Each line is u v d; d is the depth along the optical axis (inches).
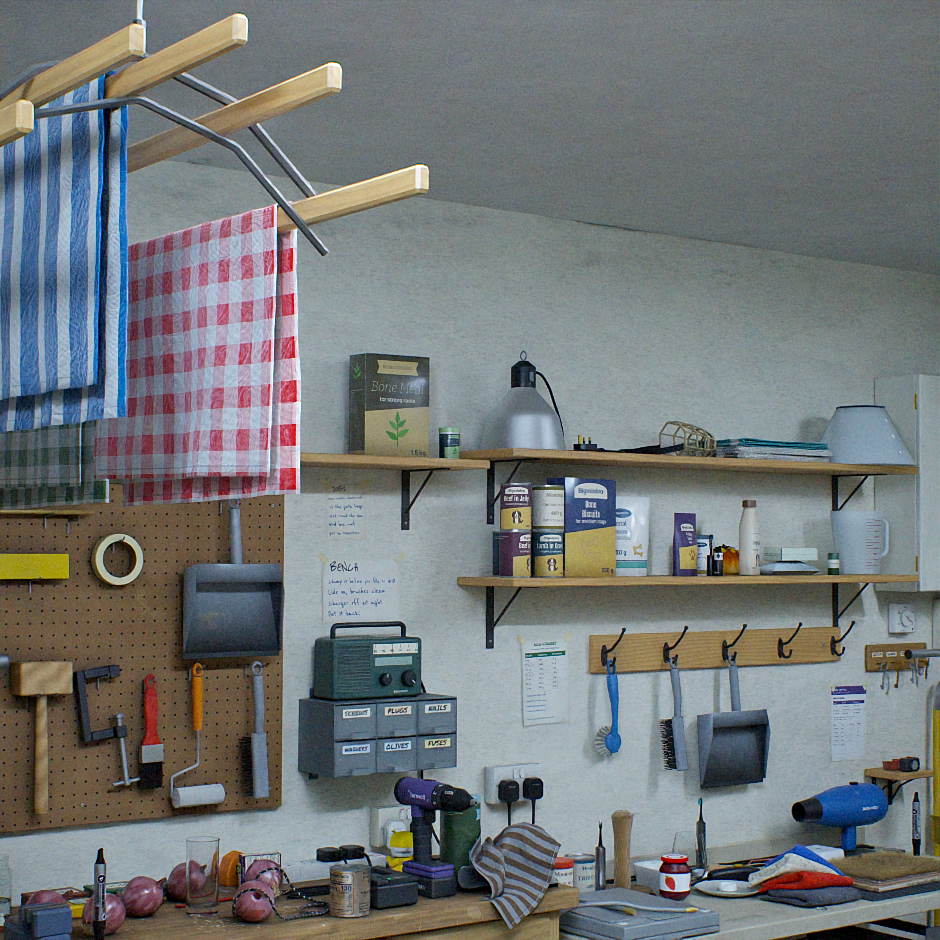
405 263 162.15
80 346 74.50
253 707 150.11
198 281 83.25
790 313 192.69
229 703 148.74
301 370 155.15
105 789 141.78
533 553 162.47
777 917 156.93
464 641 164.86
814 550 184.18
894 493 197.58
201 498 84.94
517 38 112.05
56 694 139.53
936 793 202.10
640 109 130.05
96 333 72.51
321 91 67.46
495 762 166.69
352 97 127.01
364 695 152.75
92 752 141.21
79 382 74.45
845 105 128.56
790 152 143.93
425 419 157.13
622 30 110.19
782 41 112.40
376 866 142.66
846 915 160.45
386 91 125.29
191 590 143.72
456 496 164.80
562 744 171.65
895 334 203.07
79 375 74.49
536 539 162.12
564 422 172.97
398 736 152.97
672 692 180.50
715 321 185.75
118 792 142.45
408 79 122.03
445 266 164.91
